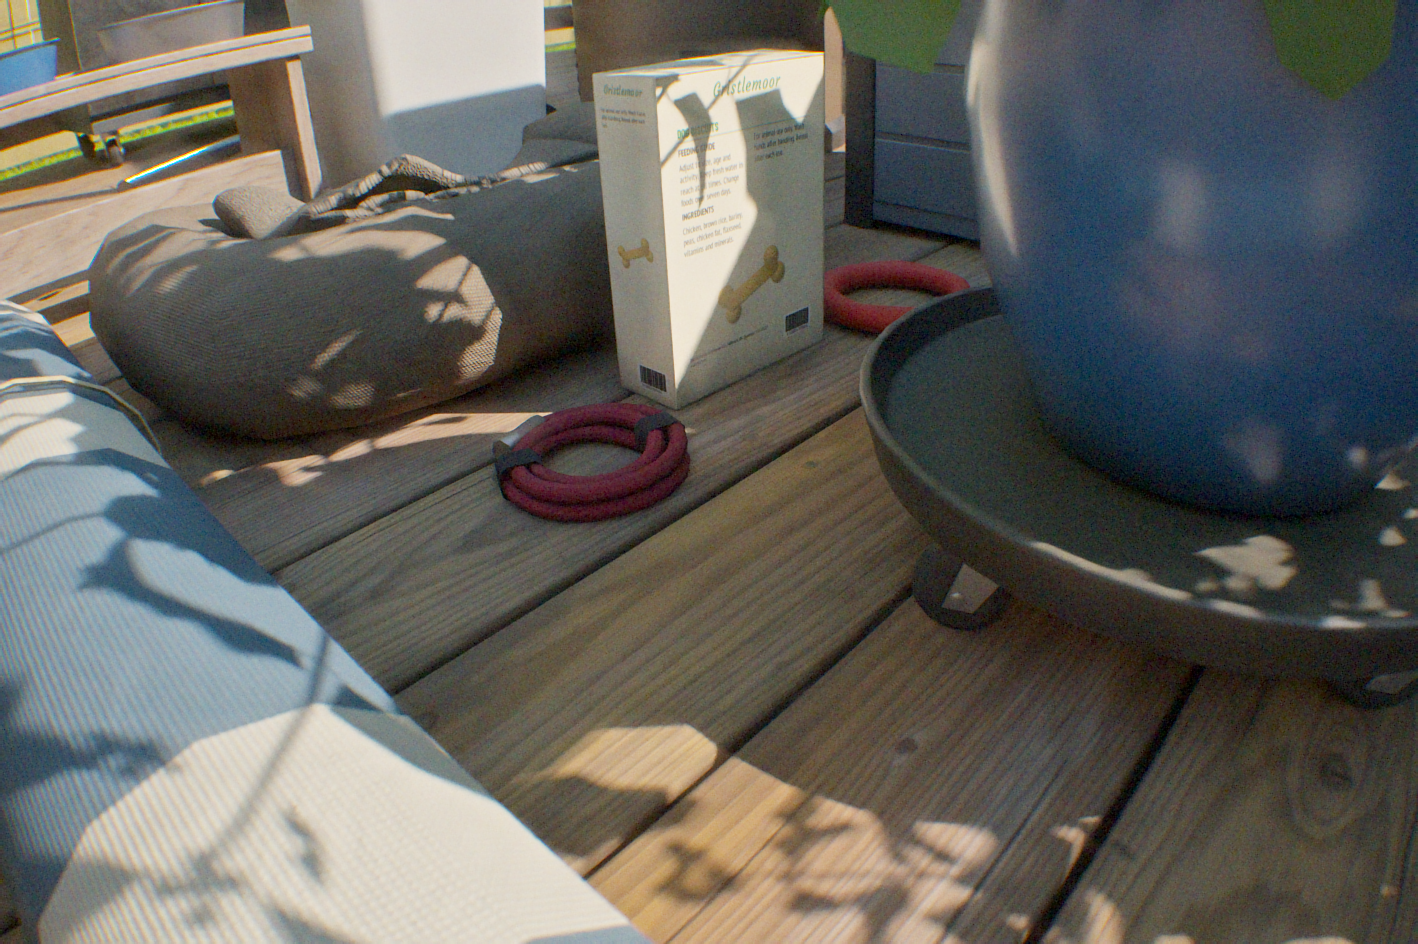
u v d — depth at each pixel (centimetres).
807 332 73.6
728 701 40.5
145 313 56.3
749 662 42.7
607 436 60.8
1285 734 36.4
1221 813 33.2
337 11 101.3
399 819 20.6
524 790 36.4
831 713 39.6
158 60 85.1
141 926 17.3
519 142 122.6
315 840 19.3
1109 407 36.6
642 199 59.1
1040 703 39.3
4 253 81.8
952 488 40.5
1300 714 37.3
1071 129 30.5
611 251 63.5
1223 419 32.9
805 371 70.5
